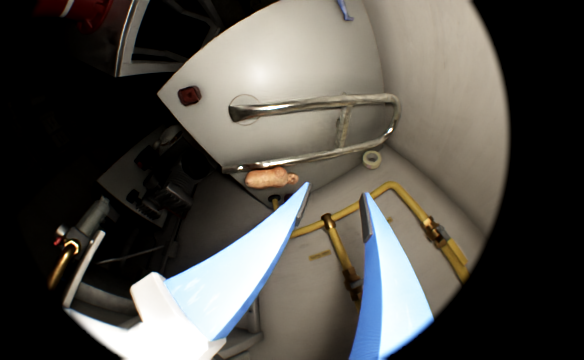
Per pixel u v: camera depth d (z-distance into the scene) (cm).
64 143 45.8
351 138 26.0
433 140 12.1
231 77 18.8
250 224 40.3
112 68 17.6
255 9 64.5
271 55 17.3
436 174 11.9
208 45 16.0
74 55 11.7
